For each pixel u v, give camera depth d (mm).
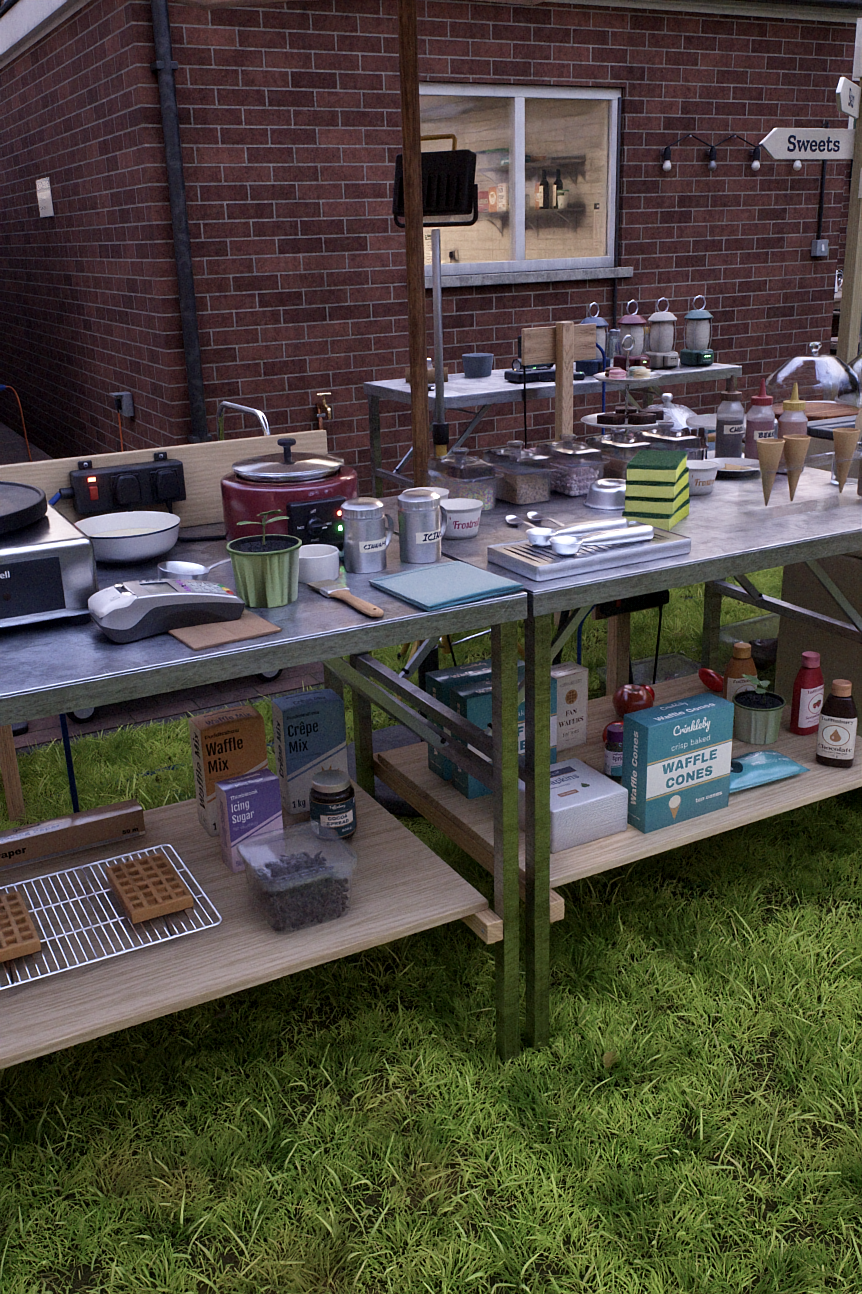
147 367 5421
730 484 2397
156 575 1878
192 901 1891
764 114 6264
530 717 1828
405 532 1886
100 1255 1668
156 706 3625
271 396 5402
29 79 6431
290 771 2200
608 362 4228
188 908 1932
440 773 2362
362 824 2189
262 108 5020
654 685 2804
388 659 3900
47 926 1894
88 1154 1821
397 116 5312
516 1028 1989
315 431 2254
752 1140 1782
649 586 1837
